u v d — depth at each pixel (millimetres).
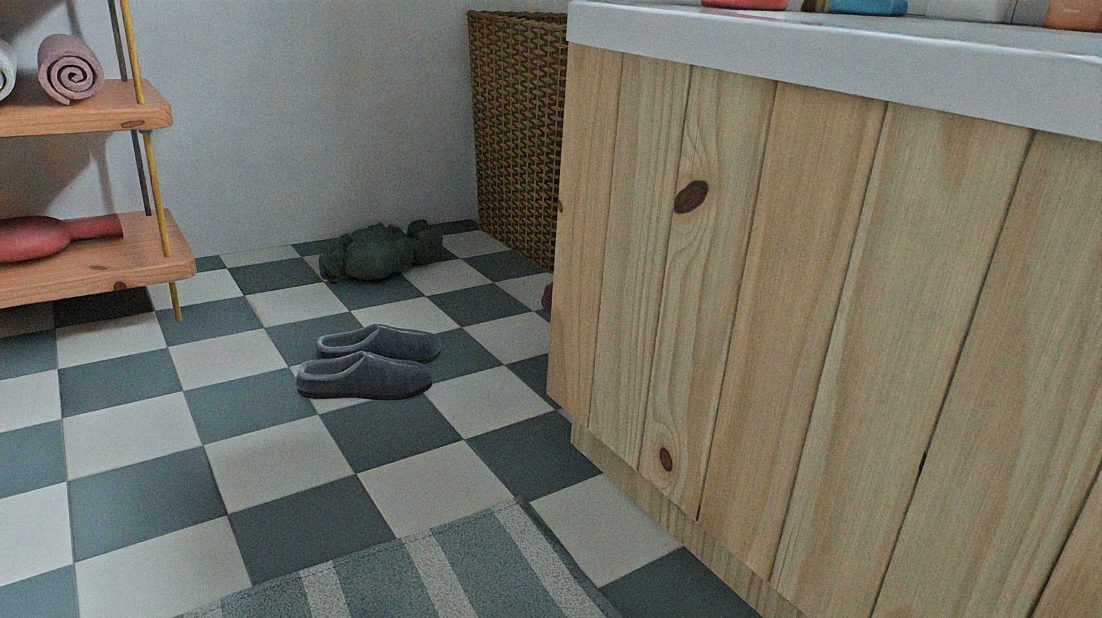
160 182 1409
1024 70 399
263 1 1389
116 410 987
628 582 759
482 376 1129
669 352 724
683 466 739
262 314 1281
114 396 1018
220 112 1422
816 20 870
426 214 1766
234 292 1358
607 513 856
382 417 1011
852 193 519
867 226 514
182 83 1365
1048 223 416
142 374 1076
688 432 722
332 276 1409
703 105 623
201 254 1504
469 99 1713
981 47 418
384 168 1659
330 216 1631
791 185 562
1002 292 444
